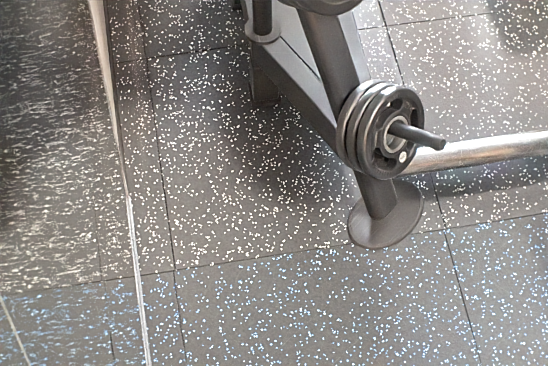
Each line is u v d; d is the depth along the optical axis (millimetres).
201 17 2460
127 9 2476
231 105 2330
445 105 2323
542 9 2463
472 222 2173
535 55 2393
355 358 2024
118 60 2399
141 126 2305
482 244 2146
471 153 2189
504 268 2118
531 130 2287
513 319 2060
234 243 2156
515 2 2474
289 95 2173
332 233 2164
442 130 2290
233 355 2031
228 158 2260
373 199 2120
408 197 2197
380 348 2034
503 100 2329
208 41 2423
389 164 2010
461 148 2191
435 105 2324
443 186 2218
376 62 2386
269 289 2102
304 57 2155
